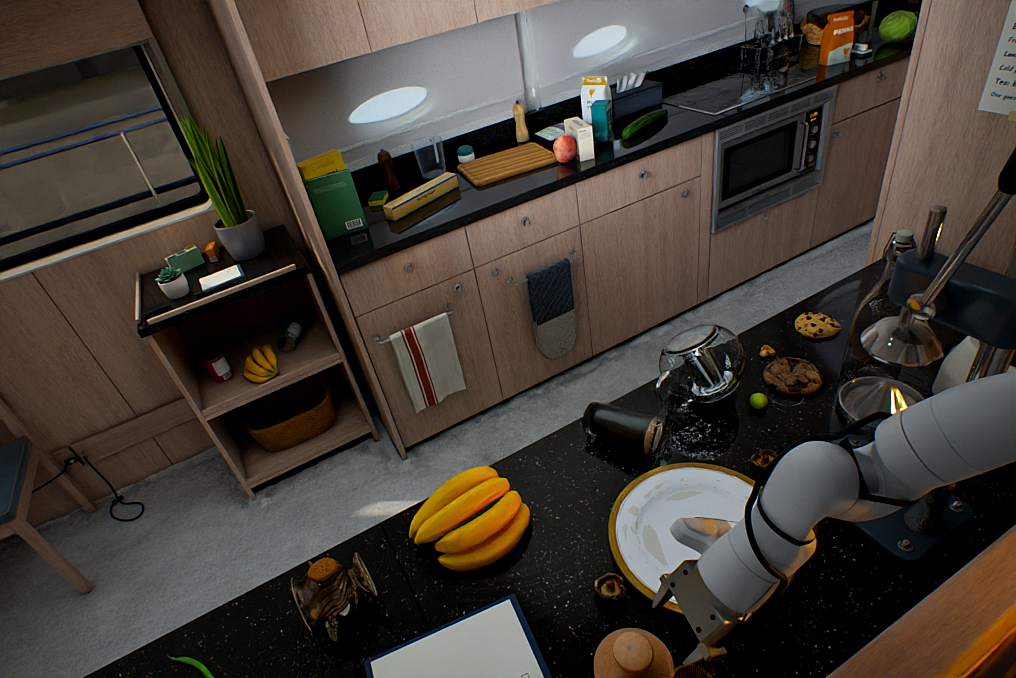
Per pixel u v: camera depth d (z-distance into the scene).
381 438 2.483
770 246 2.833
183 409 2.453
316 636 0.817
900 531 0.816
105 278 2.106
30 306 2.036
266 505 2.300
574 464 1.038
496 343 2.316
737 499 0.909
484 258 2.104
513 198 2.025
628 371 2.561
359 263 1.876
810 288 2.807
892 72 2.654
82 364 2.205
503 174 2.159
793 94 2.409
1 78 1.696
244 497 2.351
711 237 2.607
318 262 2.089
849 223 3.053
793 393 1.070
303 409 2.580
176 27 1.862
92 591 2.111
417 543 0.910
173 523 2.308
